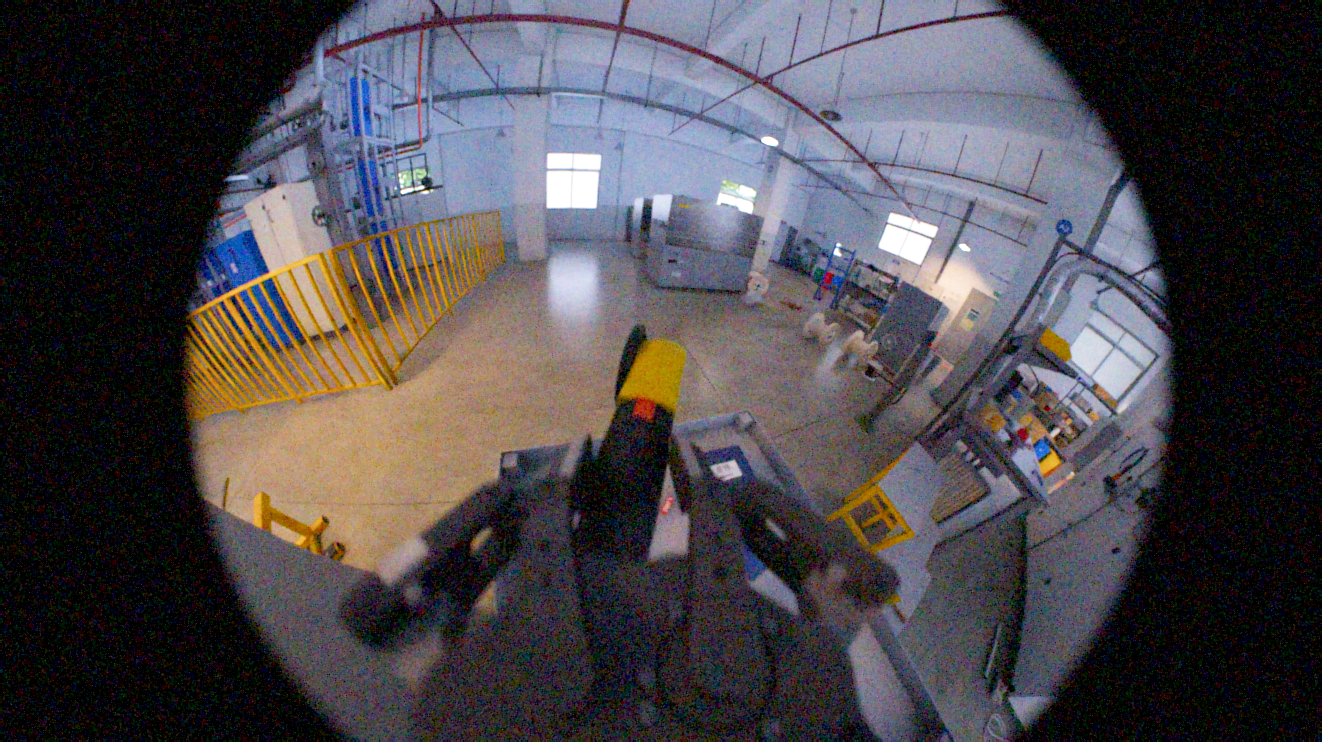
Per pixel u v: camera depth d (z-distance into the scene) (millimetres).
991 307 3119
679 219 2744
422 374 1274
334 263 483
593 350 1882
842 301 6013
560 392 1456
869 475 1275
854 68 1394
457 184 3873
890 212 5254
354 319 1514
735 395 1730
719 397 1683
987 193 1834
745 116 4318
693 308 2939
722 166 6364
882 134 2711
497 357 1604
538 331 1985
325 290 983
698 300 3216
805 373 2170
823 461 1342
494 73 1952
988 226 2601
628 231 6740
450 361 1454
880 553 543
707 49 1765
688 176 6346
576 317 2293
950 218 3508
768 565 63
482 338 1764
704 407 1579
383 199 1354
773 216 5206
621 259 4668
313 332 1025
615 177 5698
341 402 811
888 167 3701
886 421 1783
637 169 5732
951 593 567
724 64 1512
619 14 1166
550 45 1440
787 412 1671
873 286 6597
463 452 957
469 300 2345
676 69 2397
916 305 2242
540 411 1302
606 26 921
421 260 3433
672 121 4812
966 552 739
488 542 54
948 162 2171
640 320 2435
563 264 3928
